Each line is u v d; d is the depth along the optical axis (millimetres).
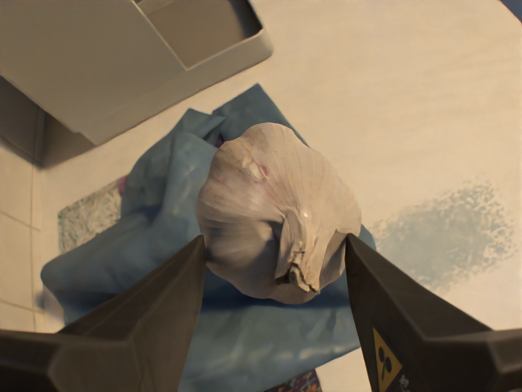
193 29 482
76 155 497
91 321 79
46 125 557
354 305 110
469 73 334
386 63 374
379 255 104
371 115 358
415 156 326
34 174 499
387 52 379
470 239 280
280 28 449
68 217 456
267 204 116
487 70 327
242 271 122
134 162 449
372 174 335
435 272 282
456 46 350
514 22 332
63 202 472
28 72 358
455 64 343
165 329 91
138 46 375
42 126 555
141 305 85
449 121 325
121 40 363
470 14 358
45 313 414
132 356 75
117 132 470
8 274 387
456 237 285
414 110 343
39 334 64
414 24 380
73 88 395
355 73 383
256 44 411
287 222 110
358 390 269
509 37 329
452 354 56
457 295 268
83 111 426
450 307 76
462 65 340
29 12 304
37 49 340
